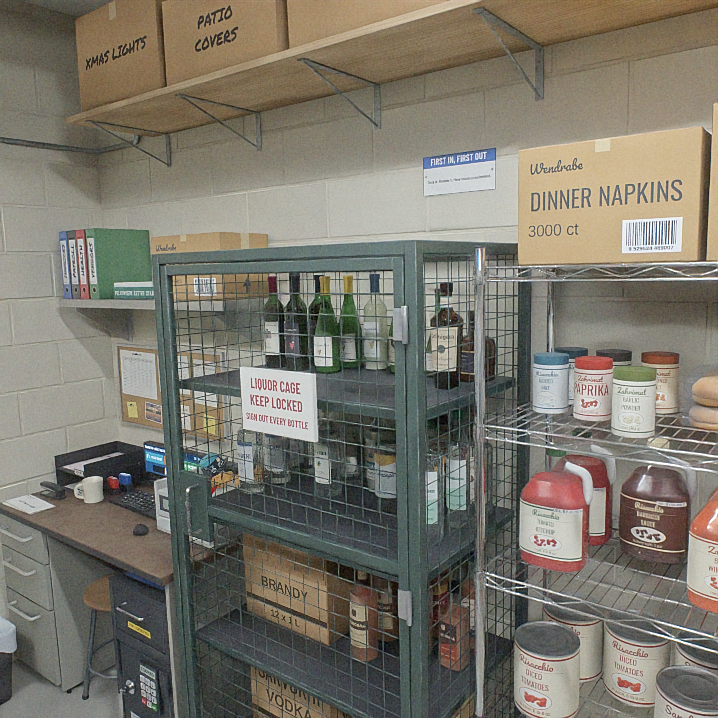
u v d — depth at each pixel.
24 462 2.934
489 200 1.933
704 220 1.326
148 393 3.078
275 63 1.865
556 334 1.860
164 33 2.162
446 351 1.703
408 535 1.485
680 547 1.547
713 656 1.539
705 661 1.514
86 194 3.088
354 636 1.906
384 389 1.752
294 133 2.356
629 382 1.345
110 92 2.396
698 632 1.278
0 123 2.760
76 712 2.592
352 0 1.722
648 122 1.646
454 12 1.520
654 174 1.316
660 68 1.614
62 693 2.713
